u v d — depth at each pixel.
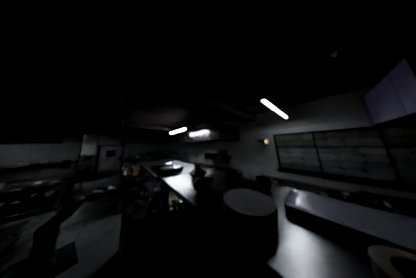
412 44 0.758
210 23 0.586
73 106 1.621
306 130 1.734
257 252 0.241
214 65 0.897
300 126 1.799
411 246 0.217
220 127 2.269
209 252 0.476
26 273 0.675
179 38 0.662
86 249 1.379
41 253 0.727
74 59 0.469
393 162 1.164
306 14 0.559
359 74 1.085
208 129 2.484
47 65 0.491
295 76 1.084
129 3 0.493
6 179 2.262
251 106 1.922
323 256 0.228
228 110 1.693
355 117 1.373
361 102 1.347
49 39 0.381
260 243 0.262
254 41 0.697
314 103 1.687
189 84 1.165
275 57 0.834
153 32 0.622
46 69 0.522
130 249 0.757
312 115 1.693
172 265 0.647
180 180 0.757
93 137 4.994
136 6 0.505
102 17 0.322
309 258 0.225
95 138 5.032
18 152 2.406
